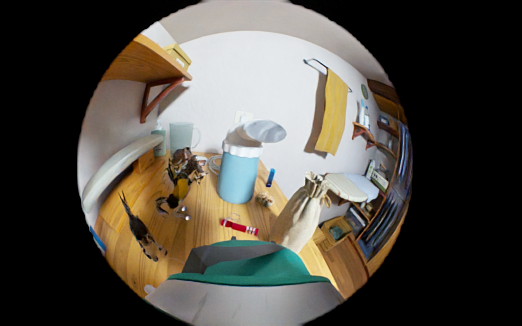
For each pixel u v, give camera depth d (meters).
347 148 0.764
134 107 0.246
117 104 0.135
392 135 0.467
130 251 0.076
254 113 0.562
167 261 0.112
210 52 0.374
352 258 0.579
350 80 0.487
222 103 0.517
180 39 0.234
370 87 0.448
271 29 0.287
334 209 1.124
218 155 0.573
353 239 0.837
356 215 1.007
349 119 0.651
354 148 0.787
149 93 0.314
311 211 0.132
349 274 0.343
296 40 0.354
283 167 0.716
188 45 0.312
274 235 0.176
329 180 0.578
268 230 0.235
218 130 0.570
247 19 0.185
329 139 0.573
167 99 0.445
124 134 0.230
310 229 0.129
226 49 0.380
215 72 0.439
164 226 0.179
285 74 0.485
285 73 0.482
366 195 0.456
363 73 0.362
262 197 0.315
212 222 0.231
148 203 0.213
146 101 0.298
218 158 0.550
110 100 0.087
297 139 0.655
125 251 0.065
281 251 0.053
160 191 0.268
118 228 0.090
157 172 0.343
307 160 0.728
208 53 0.375
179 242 0.161
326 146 0.589
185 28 0.147
